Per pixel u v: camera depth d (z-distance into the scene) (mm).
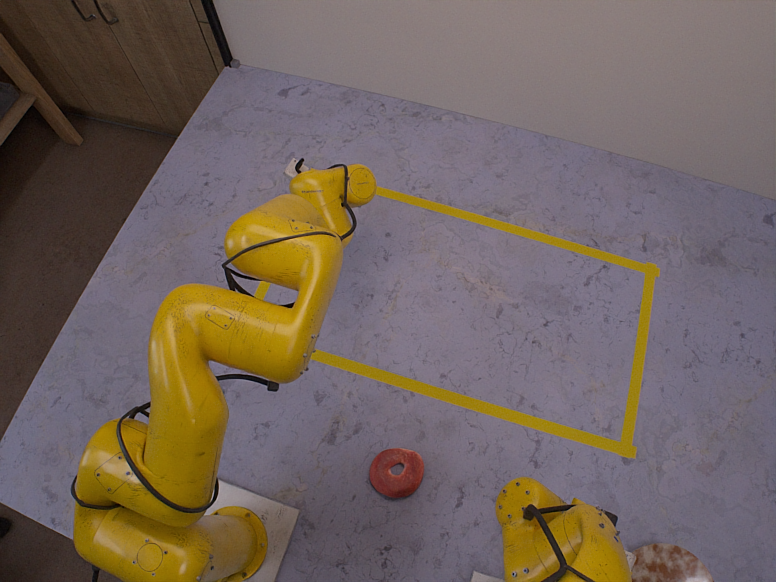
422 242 1092
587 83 1041
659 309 1022
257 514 860
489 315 1022
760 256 1071
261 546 834
